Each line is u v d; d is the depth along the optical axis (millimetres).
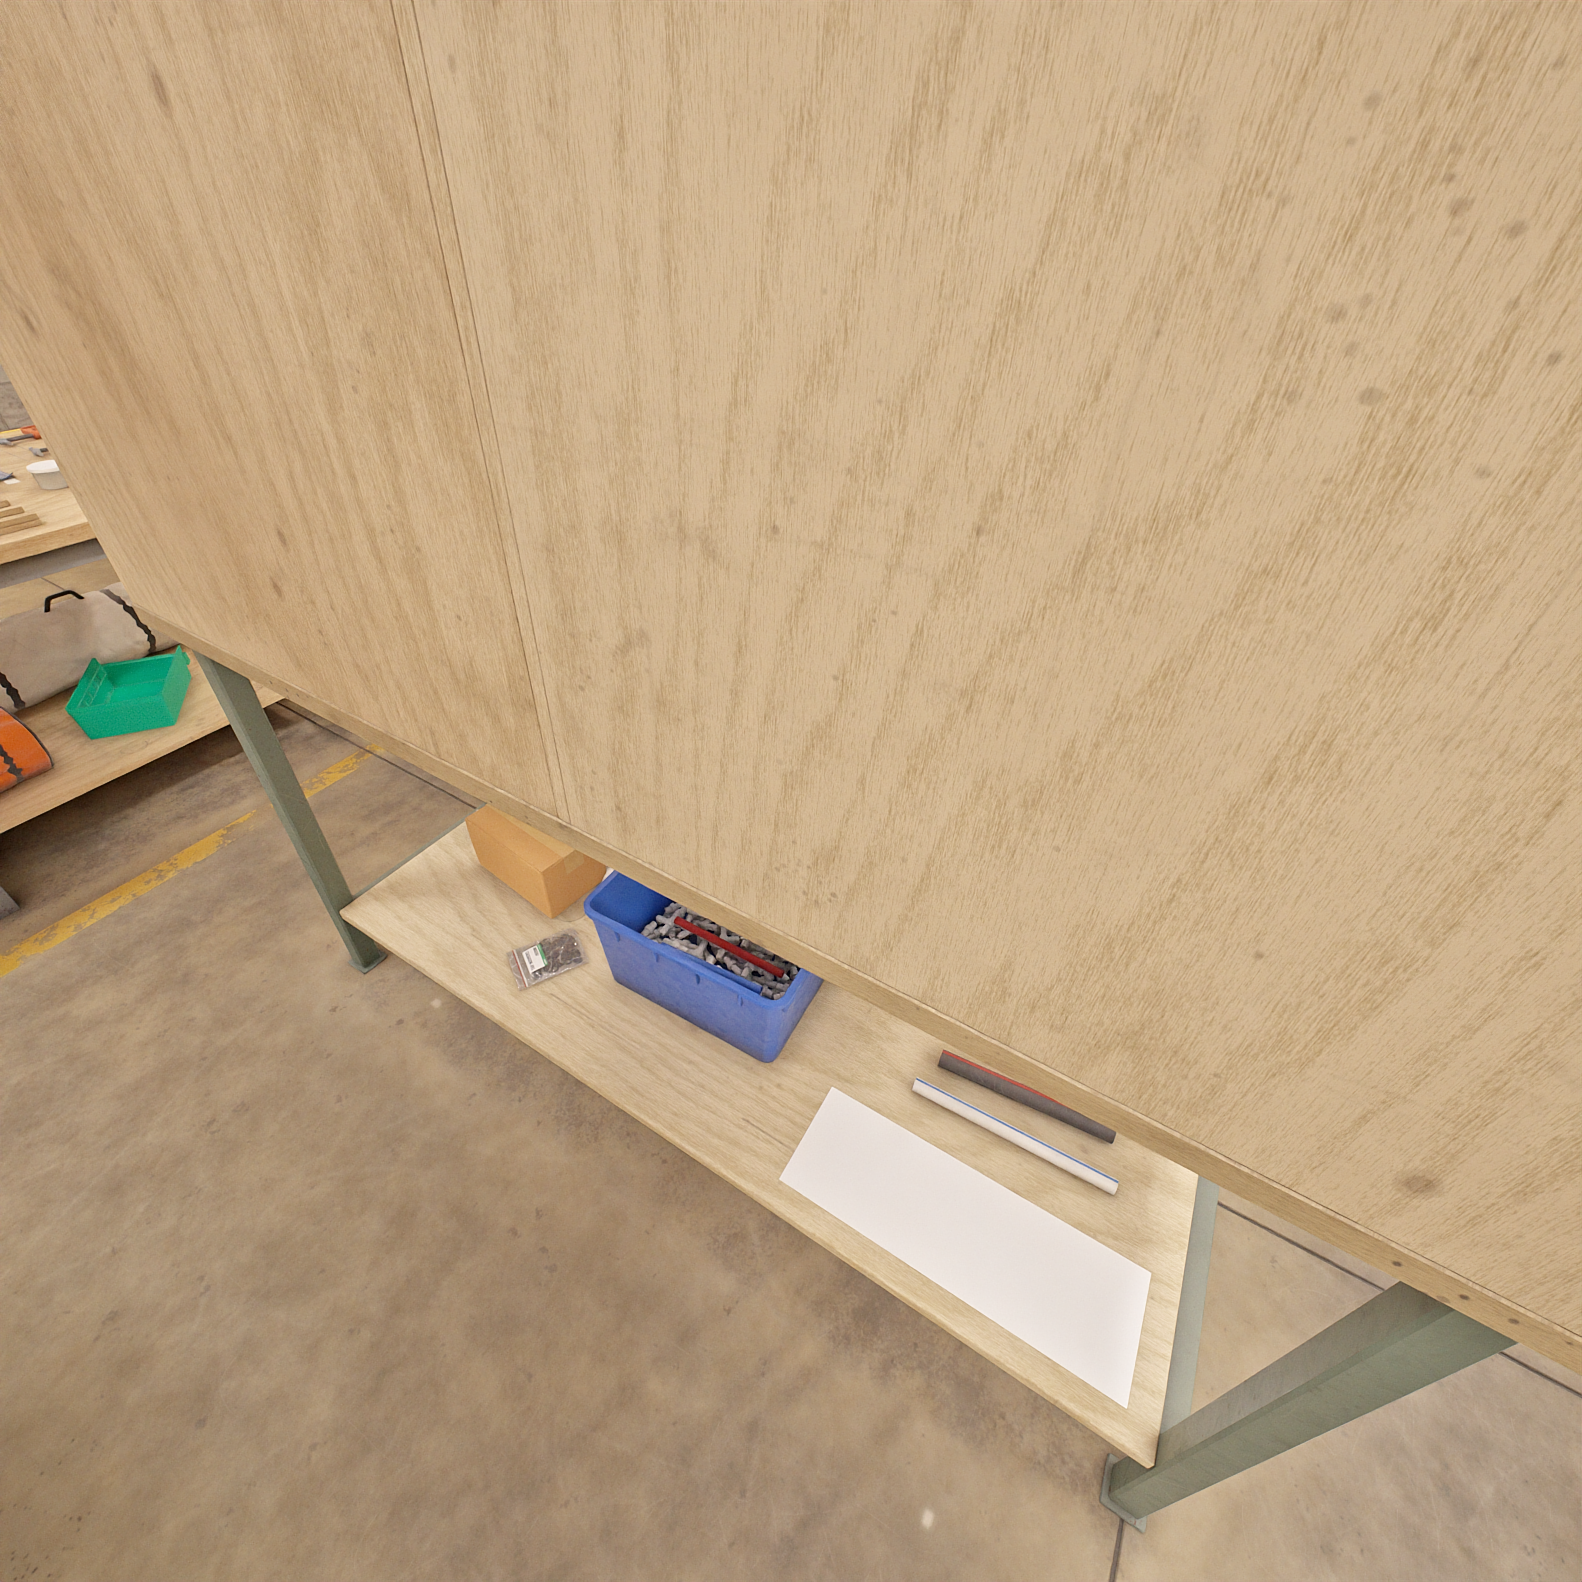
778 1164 1202
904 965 616
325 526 734
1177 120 275
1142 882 454
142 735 2026
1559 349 256
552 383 493
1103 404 335
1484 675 313
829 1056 1351
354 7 426
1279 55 254
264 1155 1381
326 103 471
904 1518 1033
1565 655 296
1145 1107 554
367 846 2004
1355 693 342
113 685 2190
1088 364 330
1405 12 236
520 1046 1566
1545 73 228
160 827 2037
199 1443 1072
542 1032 1371
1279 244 278
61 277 751
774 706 540
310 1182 1347
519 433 532
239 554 864
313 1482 1044
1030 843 483
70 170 649
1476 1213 452
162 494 889
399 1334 1177
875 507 418
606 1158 1395
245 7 465
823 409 404
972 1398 1137
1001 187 313
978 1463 1079
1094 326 321
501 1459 1068
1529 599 293
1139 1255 1115
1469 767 333
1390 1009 413
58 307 786
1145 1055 527
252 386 675
